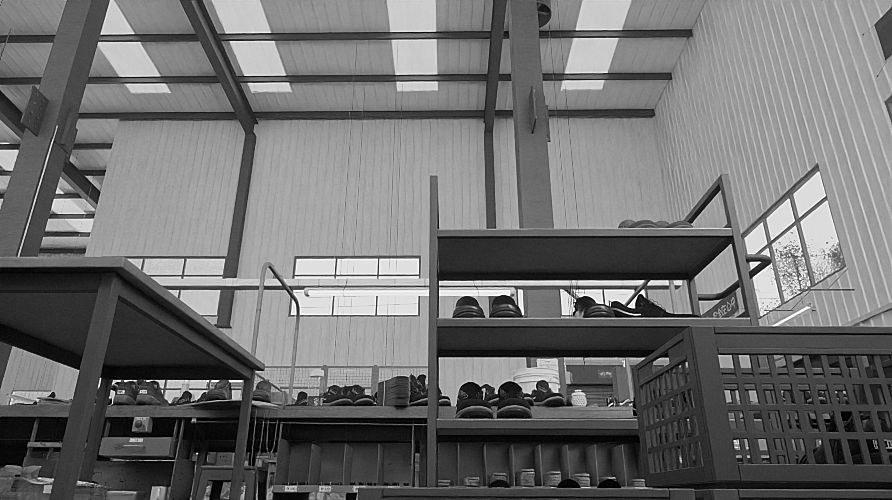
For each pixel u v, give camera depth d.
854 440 1.175
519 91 7.555
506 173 15.061
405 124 15.676
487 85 14.356
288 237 14.485
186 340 1.662
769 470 1.086
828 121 8.367
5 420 3.460
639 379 1.501
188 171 15.243
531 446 3.357
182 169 15.268
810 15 8.777
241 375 2.111
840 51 8.107
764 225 10.121
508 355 2.204
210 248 14.389
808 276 8.886
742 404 1.134
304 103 15.261
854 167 7.833
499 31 12.263
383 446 3.370
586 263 2.229
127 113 15.633
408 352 13.339
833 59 8.255
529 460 3.328
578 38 13.306
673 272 2.311
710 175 12.137
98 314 1.247
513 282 4.293
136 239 14.534
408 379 3.201
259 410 3.183
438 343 2.129
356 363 13.276
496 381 13.071
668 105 14.443
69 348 1.924
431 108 15.407
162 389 13.158
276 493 4.118
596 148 15.296
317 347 13.430
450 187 14.935
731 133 11.195
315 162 15.280
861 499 1.067
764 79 10.057
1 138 16.657
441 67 14.082
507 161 15.194
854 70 7.829
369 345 13.428
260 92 14.902
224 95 15.006
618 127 15.527
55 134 7.481
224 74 13.433
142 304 1.404
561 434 2.068
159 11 12.647
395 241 14.378
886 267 7.265
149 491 3.300
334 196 14.894
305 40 13.136
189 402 3.707
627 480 3.156
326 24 12.937
